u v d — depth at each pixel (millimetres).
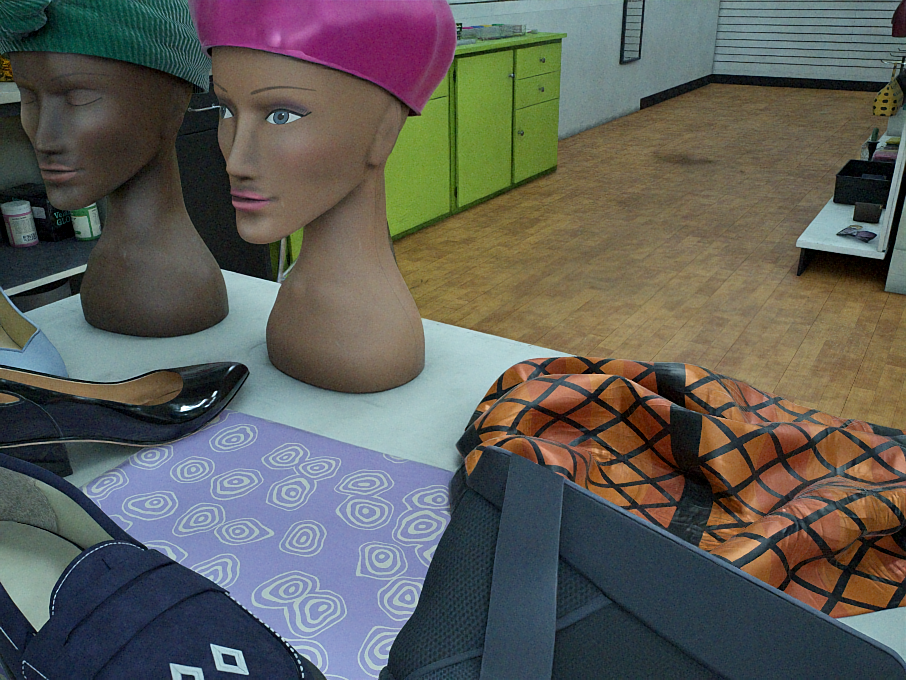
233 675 373
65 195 751
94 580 388
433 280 3306
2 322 824
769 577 473
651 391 612
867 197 3647
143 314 842
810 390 2392
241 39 589
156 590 396
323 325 723
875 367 2522
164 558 417
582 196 4505
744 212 4156
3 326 821
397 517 562
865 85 8125
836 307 2973
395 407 707
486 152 4310
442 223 4062
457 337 841
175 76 787
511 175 4643
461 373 765
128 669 370
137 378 692
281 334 754
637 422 616
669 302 3045
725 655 284
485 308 3020
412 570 512
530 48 4469
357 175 670
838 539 485
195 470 620
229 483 604
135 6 716
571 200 4430
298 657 393
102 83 724
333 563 519
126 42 713
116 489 598
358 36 591
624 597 302
